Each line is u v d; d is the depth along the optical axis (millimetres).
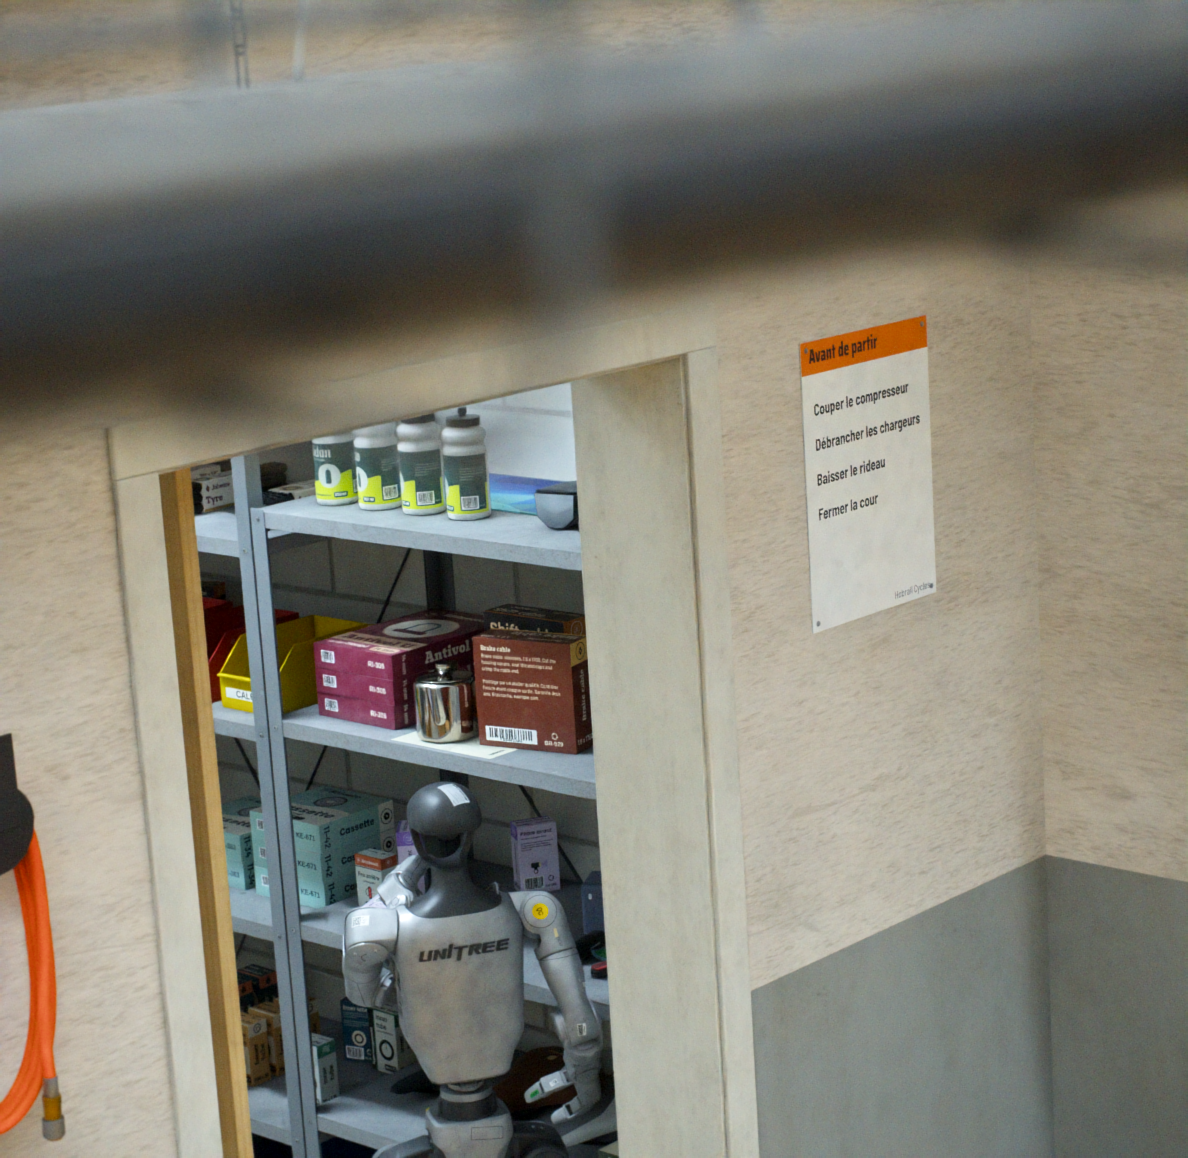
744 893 4309
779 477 4284
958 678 4659
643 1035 4418
